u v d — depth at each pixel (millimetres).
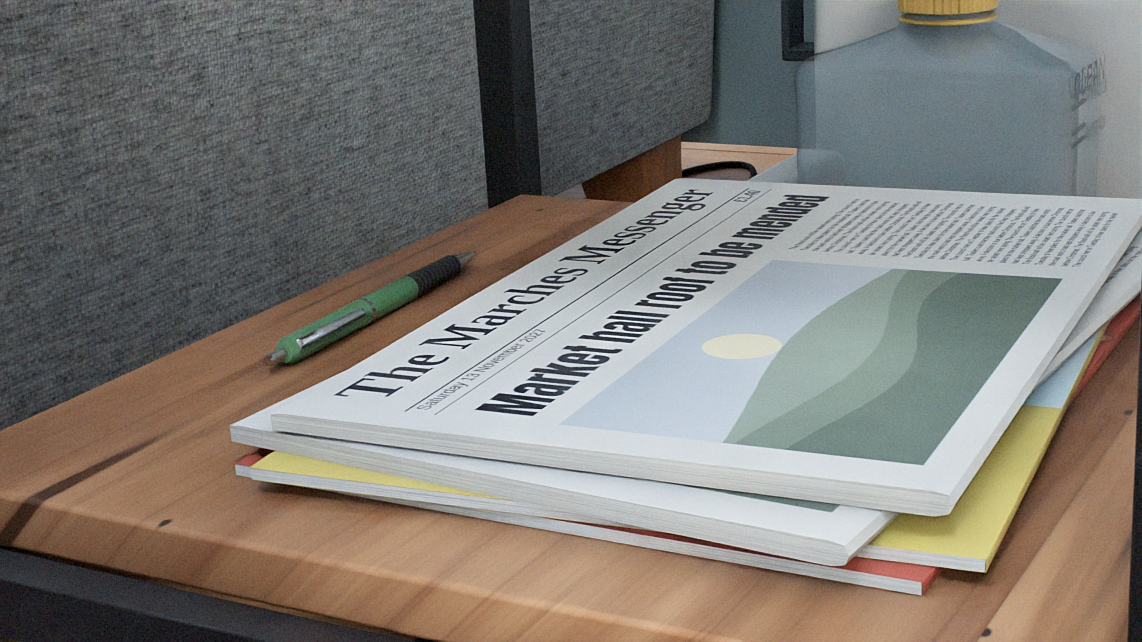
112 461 543
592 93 1124
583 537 470
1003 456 486
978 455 454
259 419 532
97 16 731
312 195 882
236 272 840
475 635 449
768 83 1317
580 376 529
